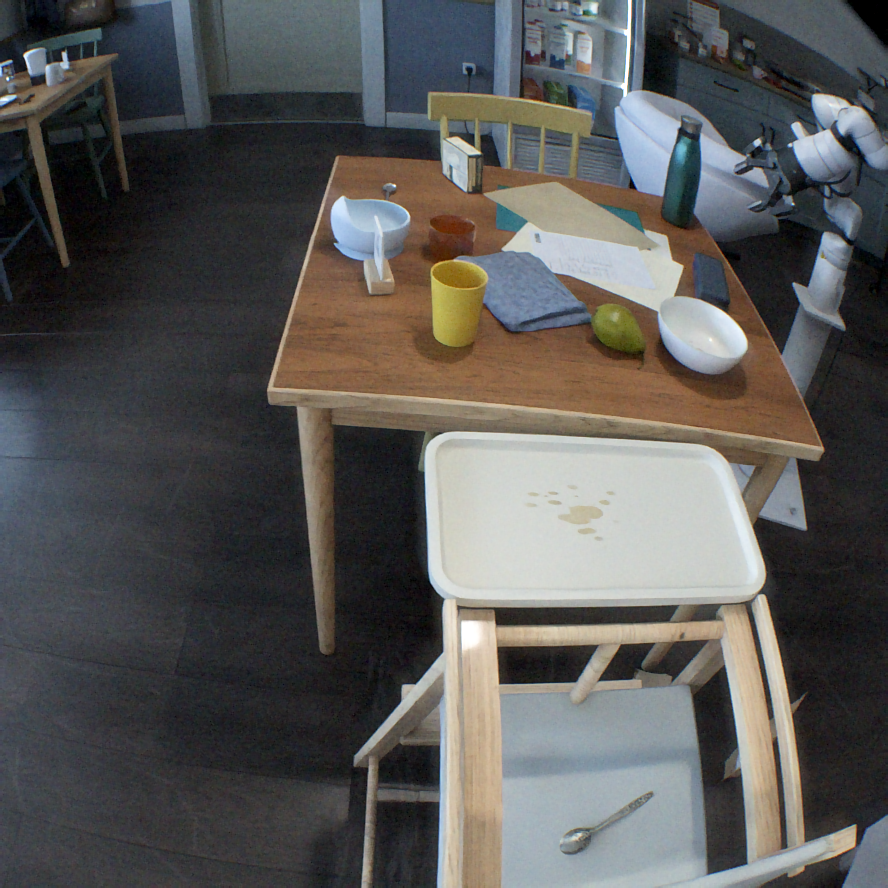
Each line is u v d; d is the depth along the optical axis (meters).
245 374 2.060
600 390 0.867
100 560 1.655
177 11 2.961
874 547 1.514
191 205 2.846
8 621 1.550
